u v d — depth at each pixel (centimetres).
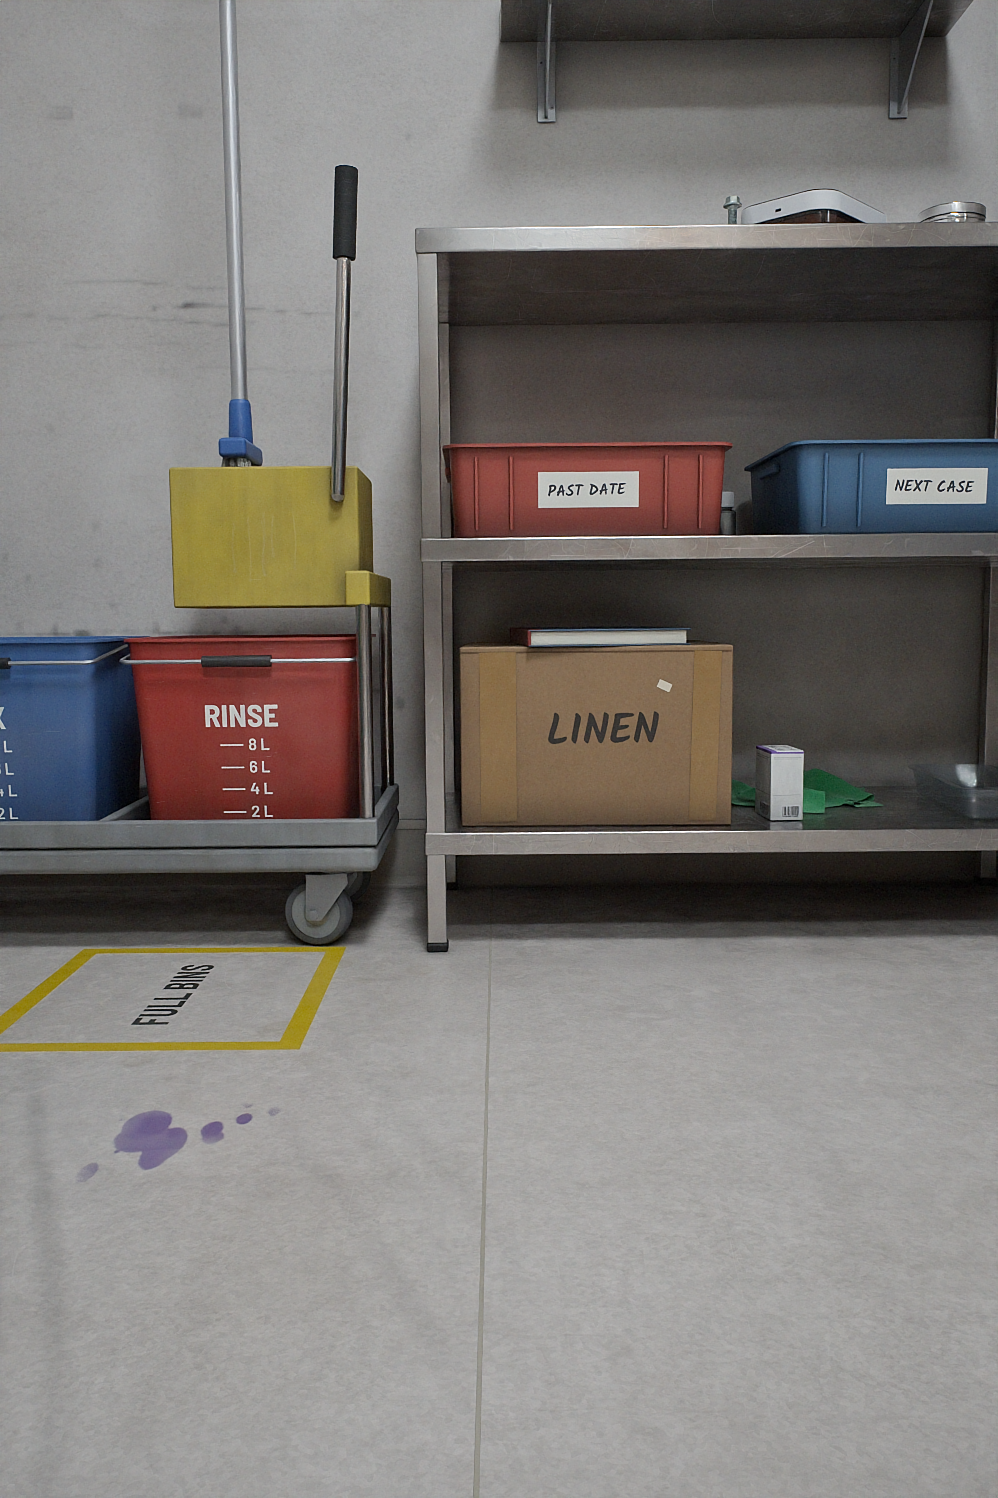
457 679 198.6
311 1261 84.8
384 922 178.2
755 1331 76.1
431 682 158.4
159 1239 88.0
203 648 161.5
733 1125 106.6
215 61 188.7
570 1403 69.3
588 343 192.9
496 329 192.7
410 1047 126.6
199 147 190.0
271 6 187.8
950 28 184.8
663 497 159.3
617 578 196.8
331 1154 101.6
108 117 189.6
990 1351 73.8
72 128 189.8
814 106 189.0
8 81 189.1
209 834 159.4
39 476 195.5
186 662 160.1
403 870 201.7
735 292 173.1
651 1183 95.9
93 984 149.4
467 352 193.1
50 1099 113.8
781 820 166.7
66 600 197.5
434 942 162.0
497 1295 80.3
